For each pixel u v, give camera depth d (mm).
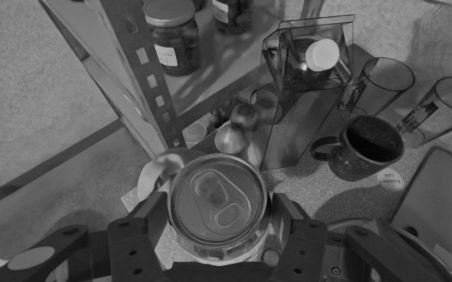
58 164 1342
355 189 381
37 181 1296
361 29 433
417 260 254
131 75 275
